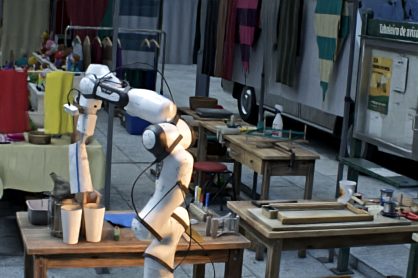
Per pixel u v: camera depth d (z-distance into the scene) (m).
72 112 3.002
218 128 6.136
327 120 8.889
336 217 3.508
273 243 3.397
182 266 5.269
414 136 4.445
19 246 5.394
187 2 7.990
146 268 2.846
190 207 3.745
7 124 4.588
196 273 3.788
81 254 3.125
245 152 5.697
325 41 5.514
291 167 5.402
